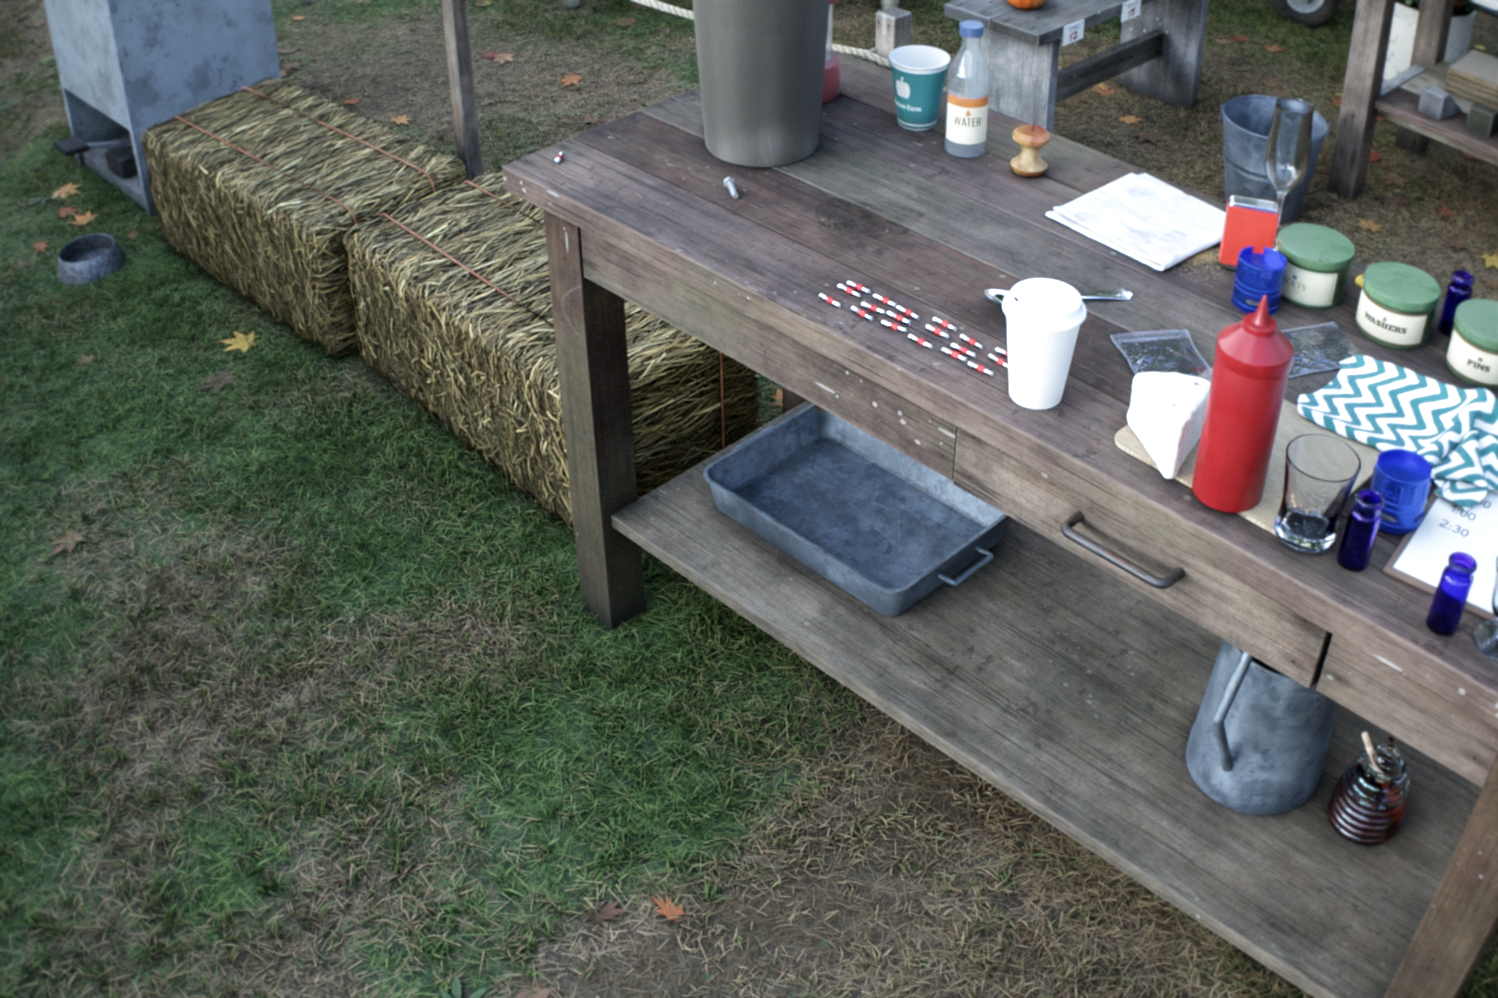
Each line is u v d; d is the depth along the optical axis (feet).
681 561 8.215
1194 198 7.087
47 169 14.020
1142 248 6.676
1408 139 14.021
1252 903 6.383
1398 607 4.868
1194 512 5.271
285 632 8.896
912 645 7.700
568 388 8.117
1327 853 6.575
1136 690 7.422
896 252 6.675
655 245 6.773
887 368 6.031
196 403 10.838
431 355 10.080
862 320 6.242
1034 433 5.636
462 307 9.646
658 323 9.418
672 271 6.768
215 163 11.413
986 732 7.231
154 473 10.182
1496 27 17.035
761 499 8.606
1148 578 5.485
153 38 12.382
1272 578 5.059
